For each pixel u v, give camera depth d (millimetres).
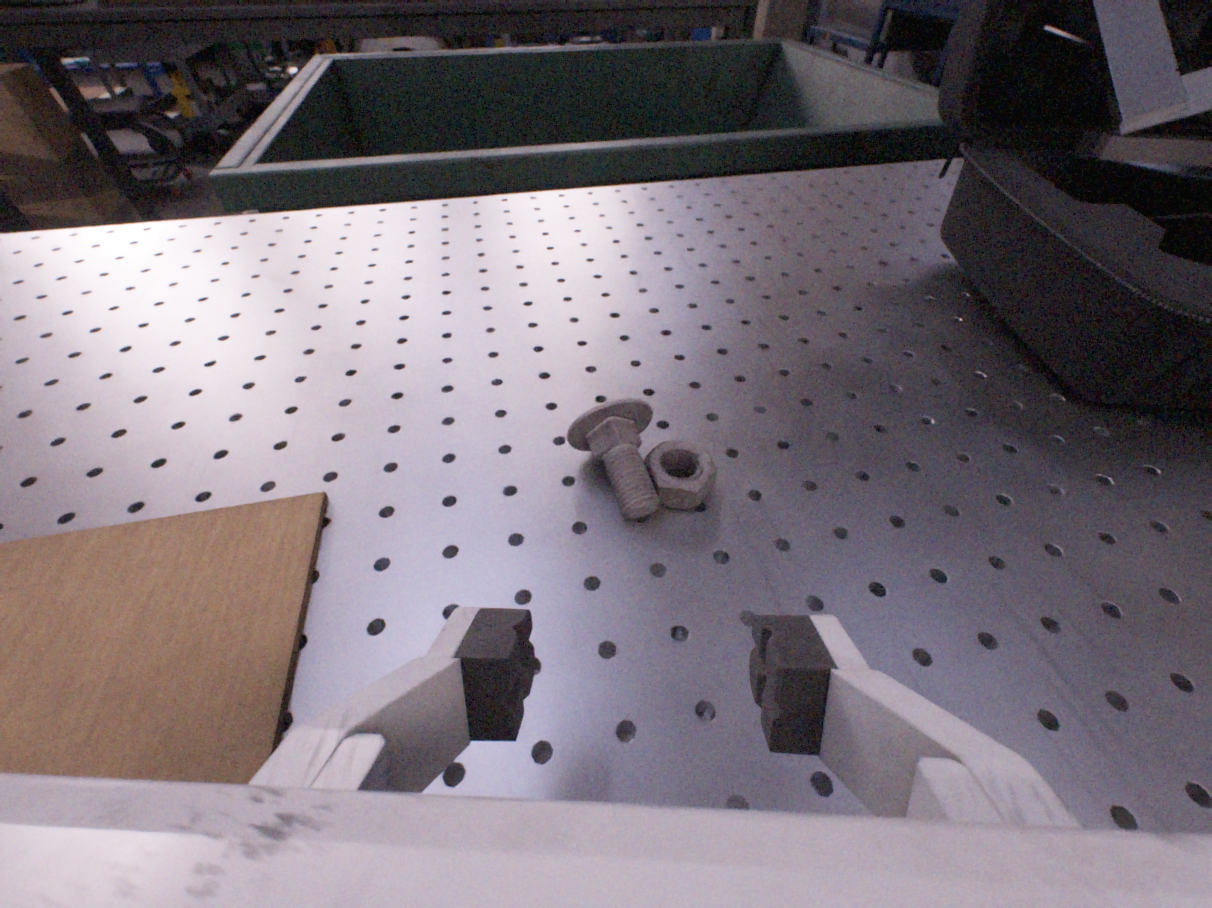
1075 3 312
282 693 151
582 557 188
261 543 188
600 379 261
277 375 262
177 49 2918
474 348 279
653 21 1222
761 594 178
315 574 186
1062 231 239
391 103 860
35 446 227
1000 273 282
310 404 247
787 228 389
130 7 1029
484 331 291
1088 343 233
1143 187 325
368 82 833
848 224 394
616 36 5886
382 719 71
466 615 94
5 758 140
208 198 2753
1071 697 154
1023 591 179
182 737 143
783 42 919
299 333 289
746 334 289
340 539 193
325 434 232
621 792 137
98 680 154
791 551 190
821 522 199
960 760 61
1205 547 191
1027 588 179
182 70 2972
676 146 499
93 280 331
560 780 139
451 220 398
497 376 262
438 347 280
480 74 859
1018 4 310
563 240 374
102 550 185
